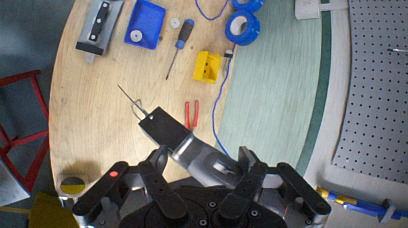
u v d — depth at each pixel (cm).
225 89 59.3
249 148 48.3
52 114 19.5
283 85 45.5
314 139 33.5
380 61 22.7
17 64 43.2
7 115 36.0
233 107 58.8
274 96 47.0
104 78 28.5
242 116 54.5
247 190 6.1
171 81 41.7
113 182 6.0
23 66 46.6
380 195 13.9
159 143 13.6
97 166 26.3
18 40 42.4
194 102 48.5
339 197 20.1
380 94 21.5
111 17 27.2
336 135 29.2
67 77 22.2
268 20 55.5
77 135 23.5
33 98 52.2
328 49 36.3
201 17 47.2
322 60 37.3
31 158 44.9
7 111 36.3
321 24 39.2
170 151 13.1
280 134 41.8
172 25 39.1
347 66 31.2
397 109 17.3
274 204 9.2
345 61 31.8
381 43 22.8
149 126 15.0
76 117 23.7
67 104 22.2
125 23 30.7
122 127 31.9
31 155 45.5
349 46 31.4
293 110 40.9
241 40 48.5
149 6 33.8
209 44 50.9
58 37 63.8
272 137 43.4
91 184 24.2
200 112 50.8
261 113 49.0
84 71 25.0
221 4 53.3
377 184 15.9
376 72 23.2
